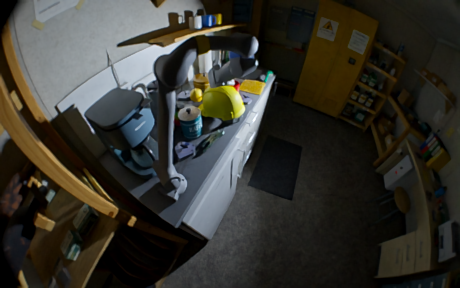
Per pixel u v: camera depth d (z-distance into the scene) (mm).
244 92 1049
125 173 573
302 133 2129
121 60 541
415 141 1392
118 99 412
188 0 704
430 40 739
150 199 517
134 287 583
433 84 867
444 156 672
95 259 259
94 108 380
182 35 648
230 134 773
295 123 2262
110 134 353
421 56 1053
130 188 532
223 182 808
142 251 730
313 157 1854
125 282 566
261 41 2270
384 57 1548
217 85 557
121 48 515
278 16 1902
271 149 1887
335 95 2127
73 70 333
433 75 837
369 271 877
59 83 290
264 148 1892
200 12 866
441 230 376
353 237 1170
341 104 2175
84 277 196
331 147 1994
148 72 740
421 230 564
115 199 785
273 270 1017
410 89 1549
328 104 2291
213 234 1146
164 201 521
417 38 920
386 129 1902
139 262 710
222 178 757
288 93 2855
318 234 1227
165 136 375
